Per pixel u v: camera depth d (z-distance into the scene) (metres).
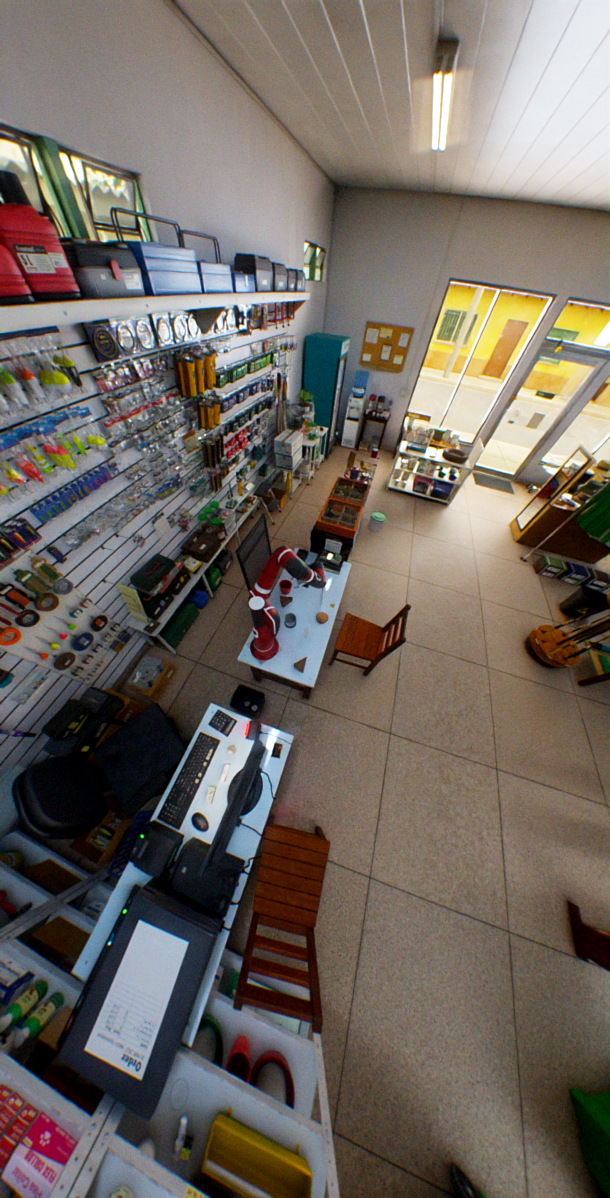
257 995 0.839
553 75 1.188
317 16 1.062
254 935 1.081
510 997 1.330
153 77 1.092
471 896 1.586
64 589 1.504
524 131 1.628
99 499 1.567
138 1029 0.702
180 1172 0.673
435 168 2.326
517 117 1.513
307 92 1.541
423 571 3.402
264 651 1.696
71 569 1.527
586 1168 1.019
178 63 1.159
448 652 2.701
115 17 0.914
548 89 1.273
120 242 1.089
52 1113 0.584
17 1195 0.490
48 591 1.416
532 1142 1.057
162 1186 0.540
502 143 1.795
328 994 1.312
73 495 1.398
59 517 1.352
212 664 2.454
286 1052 0.967
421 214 3.062
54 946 1.004
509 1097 1.131
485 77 1.264
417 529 3.942
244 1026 1.001
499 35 1.041
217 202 1.640
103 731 1.679
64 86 0.865
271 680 2.405
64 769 1.256
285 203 2.299
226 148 1.559
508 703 2.403
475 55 1.151
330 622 1.974
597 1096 1.131
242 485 3.121
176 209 1.410
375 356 4.384
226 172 1.622
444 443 4.922
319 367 3.878
